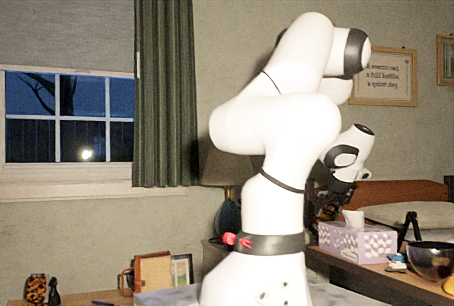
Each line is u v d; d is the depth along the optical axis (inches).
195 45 87.05
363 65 38.14
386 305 31.27
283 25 93.67
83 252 79.22
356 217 50.35
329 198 56.52
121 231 81.48
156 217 83.68
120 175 84.15
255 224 29.25
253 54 91.21
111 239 80.86
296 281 28.57
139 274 66.11
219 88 88.53
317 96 27.90
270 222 28.85
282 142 28.12
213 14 88.46
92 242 79.76
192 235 85.97
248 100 30.77
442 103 107.61
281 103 28.57
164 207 84.23
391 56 102.52
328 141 28.01
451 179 102.71
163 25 79.25
